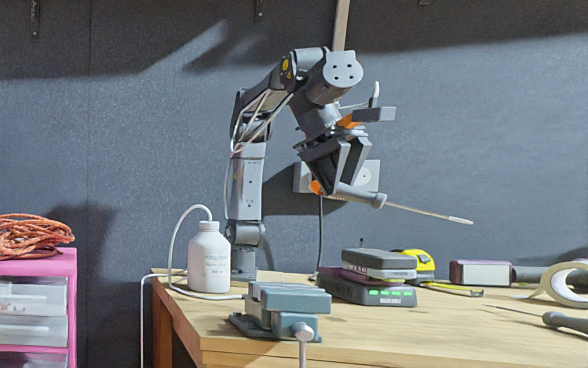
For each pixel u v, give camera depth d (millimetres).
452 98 1371
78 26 1493
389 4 1375
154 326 1453
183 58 1455
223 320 954
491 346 864
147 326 1533
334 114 960
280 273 1348
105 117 1501
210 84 1450
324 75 908
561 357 829
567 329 976
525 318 1037
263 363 848
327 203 1430
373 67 1390
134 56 1475
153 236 1508
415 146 1391
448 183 1387
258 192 1259
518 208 1372
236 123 1196
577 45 1331
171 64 1461
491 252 1388
